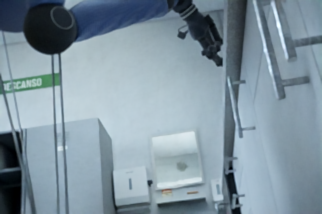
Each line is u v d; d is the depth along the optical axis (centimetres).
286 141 75.7
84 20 105.4
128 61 438.1
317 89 53.5
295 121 67.1
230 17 99.4
